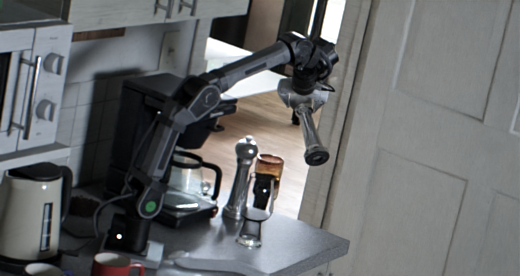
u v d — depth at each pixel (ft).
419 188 16.347
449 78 15.954
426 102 16.122
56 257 10.475
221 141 24.572
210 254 11.451
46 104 9.283
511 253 16.010
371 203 16.659
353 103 16.673
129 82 11.668
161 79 11.955
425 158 16.236
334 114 16.802
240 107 26.885
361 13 16.383
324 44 11.493
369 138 16.488
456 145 16.047
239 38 29.462
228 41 29.378
